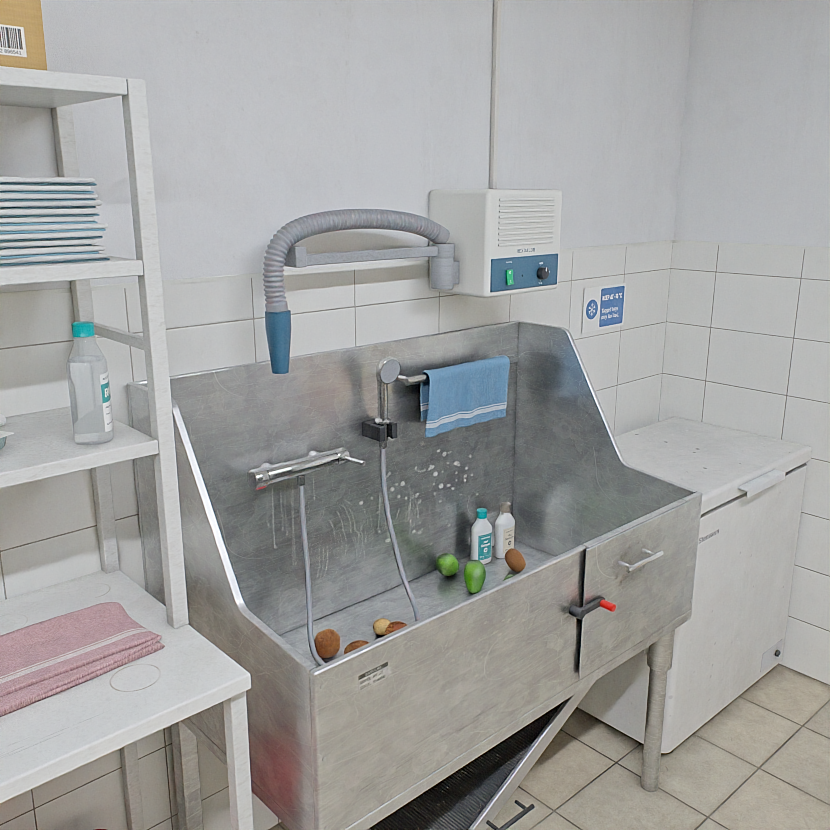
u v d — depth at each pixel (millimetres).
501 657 1712
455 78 2201
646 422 3188
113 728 1264
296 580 2133
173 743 1942
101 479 1716
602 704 2641
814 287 2723
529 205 2155
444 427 2289
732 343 2965
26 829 1792
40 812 1806
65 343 1647
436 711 1602
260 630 1482
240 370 1900
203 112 1748
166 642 1500
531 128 2436
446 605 2283
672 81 2868
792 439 2865
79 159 1599
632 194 2839
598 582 1887
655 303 3069
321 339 2068
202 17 1708
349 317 2114
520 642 1747
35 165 1548
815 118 2633
